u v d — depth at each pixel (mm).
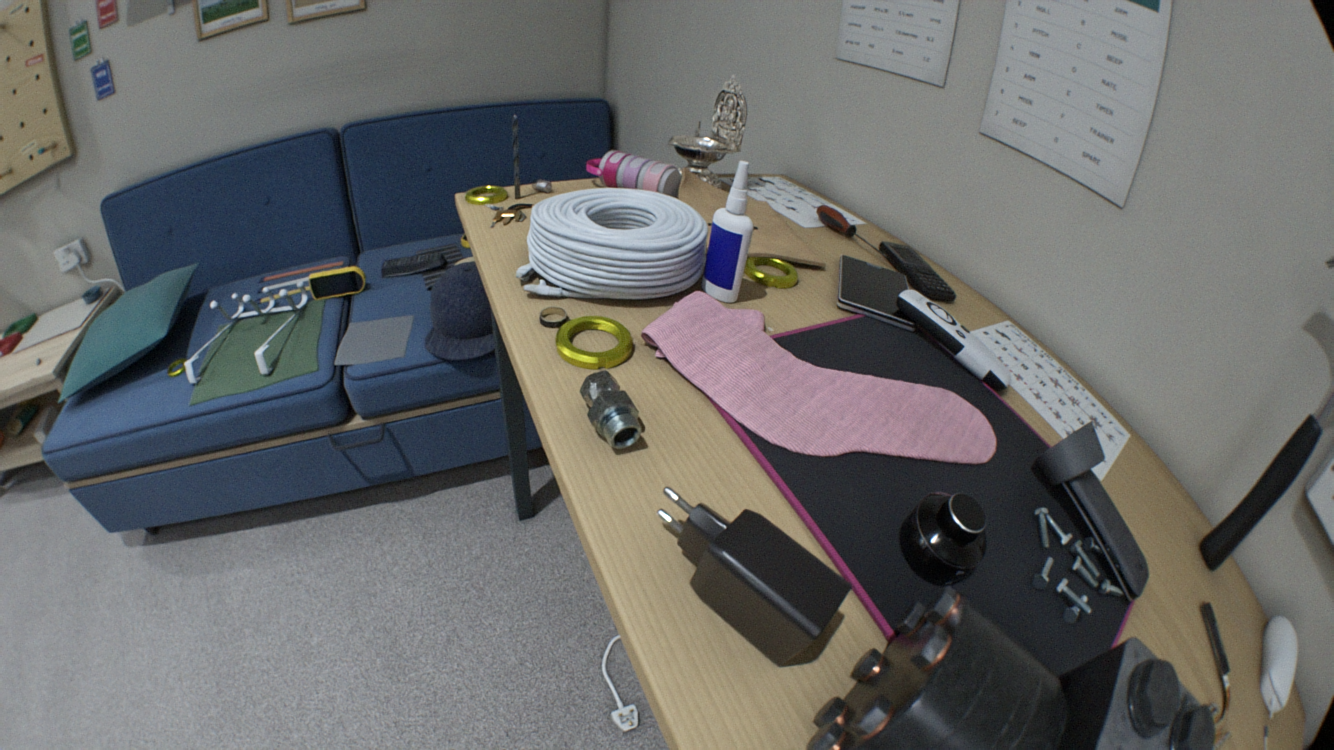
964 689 88
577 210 426
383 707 718
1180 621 114
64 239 944
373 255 1204
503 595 929
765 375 308
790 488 244
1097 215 279
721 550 175
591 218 441
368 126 1129
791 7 607
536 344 348
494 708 741
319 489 961
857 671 154
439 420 956
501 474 1182
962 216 461
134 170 966
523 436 891
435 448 1004
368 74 1125
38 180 782
